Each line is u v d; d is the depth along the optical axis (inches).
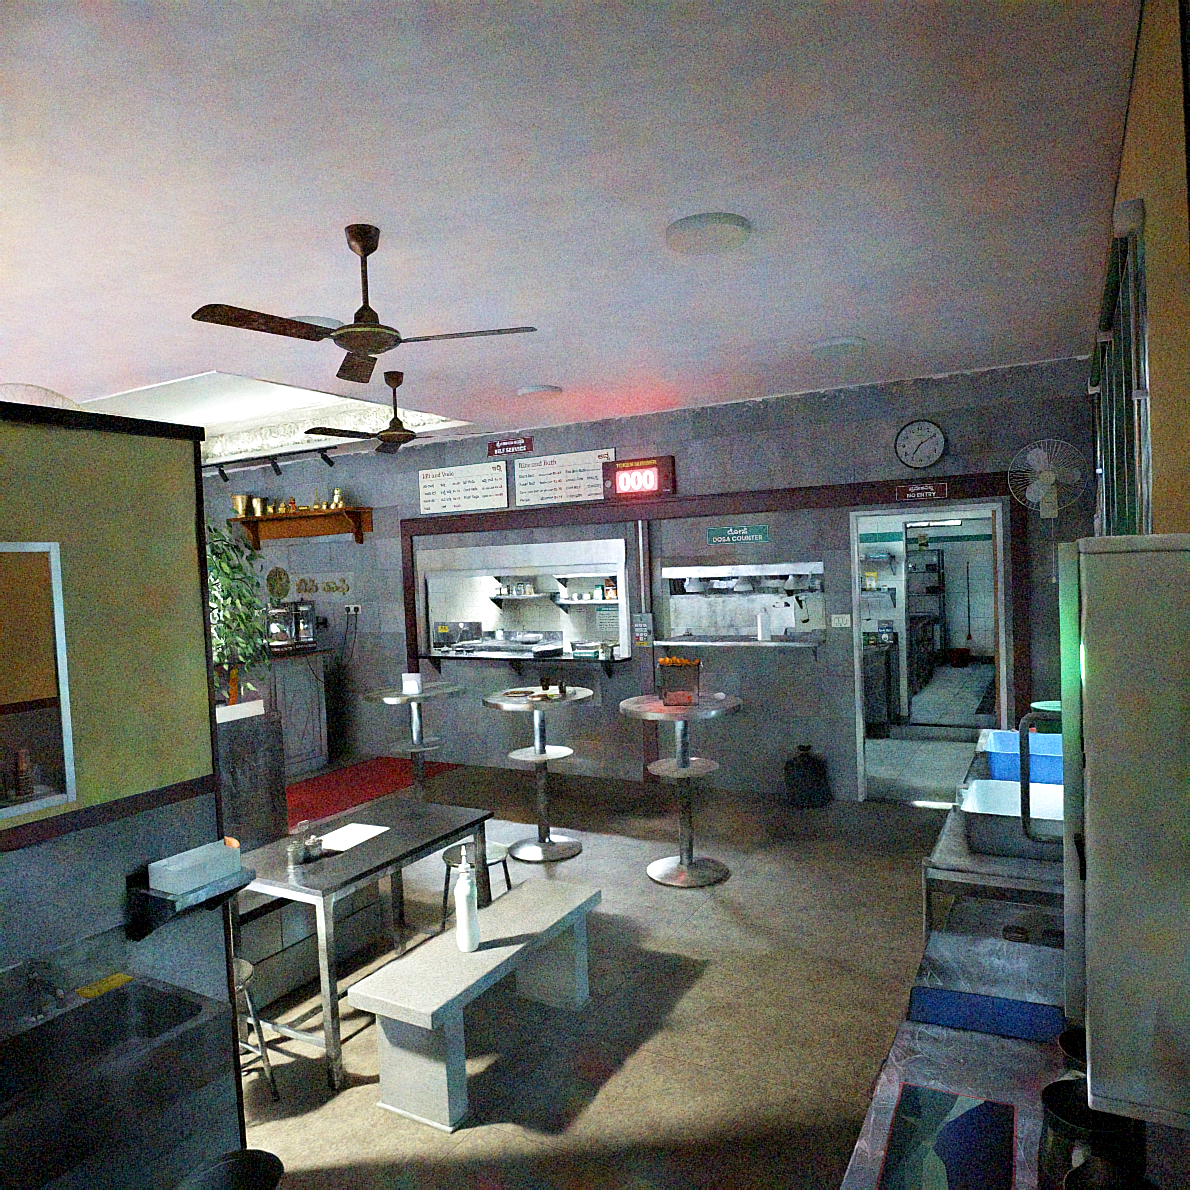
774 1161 99.25
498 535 298.69
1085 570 28.02
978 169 104.15
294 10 69.07
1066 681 33.71
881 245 129.52
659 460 264.66
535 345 181.03
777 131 93.08
